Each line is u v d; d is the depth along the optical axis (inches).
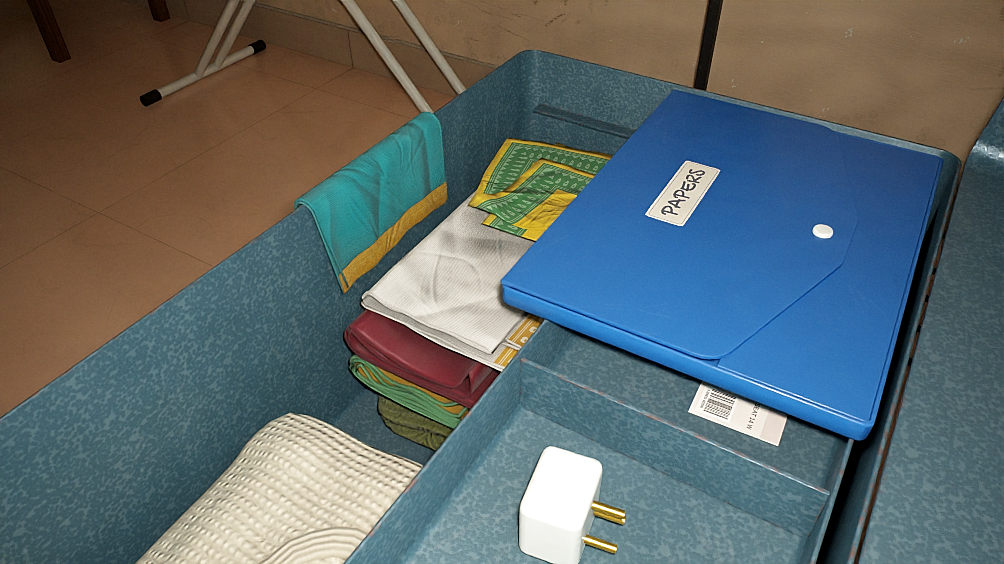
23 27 83.06
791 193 22.76
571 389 18.41
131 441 20.34
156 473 21.58
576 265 20.14
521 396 19.70
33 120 66.94
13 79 73.20
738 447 19.04
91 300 48.66
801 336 18.28
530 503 15.61
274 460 21.30
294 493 20.56
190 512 20.90
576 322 19.02
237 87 71.87
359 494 20.57
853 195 22.93
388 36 70.85
